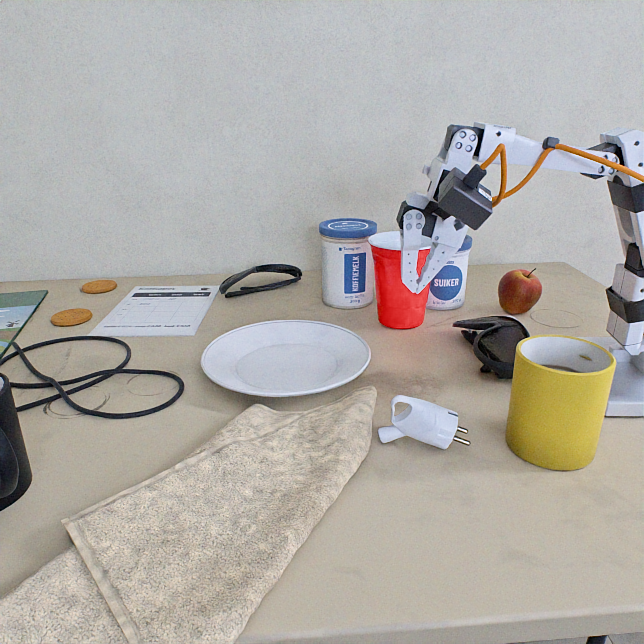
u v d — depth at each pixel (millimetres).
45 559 396
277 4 872
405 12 889
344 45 901
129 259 1010
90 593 359
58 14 855
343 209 1004
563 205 1031
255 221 1000
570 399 451
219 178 967
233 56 895
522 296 784
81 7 854
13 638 330
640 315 568
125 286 959
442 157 560
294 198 990
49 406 591
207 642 324
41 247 990
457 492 457
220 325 792
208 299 887
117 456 509
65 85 893
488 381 630
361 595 365
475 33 909
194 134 936
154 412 576
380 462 495
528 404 474
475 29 906
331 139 956
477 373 648
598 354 489
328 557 395
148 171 954
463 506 441
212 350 671
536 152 515
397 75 925
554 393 454
